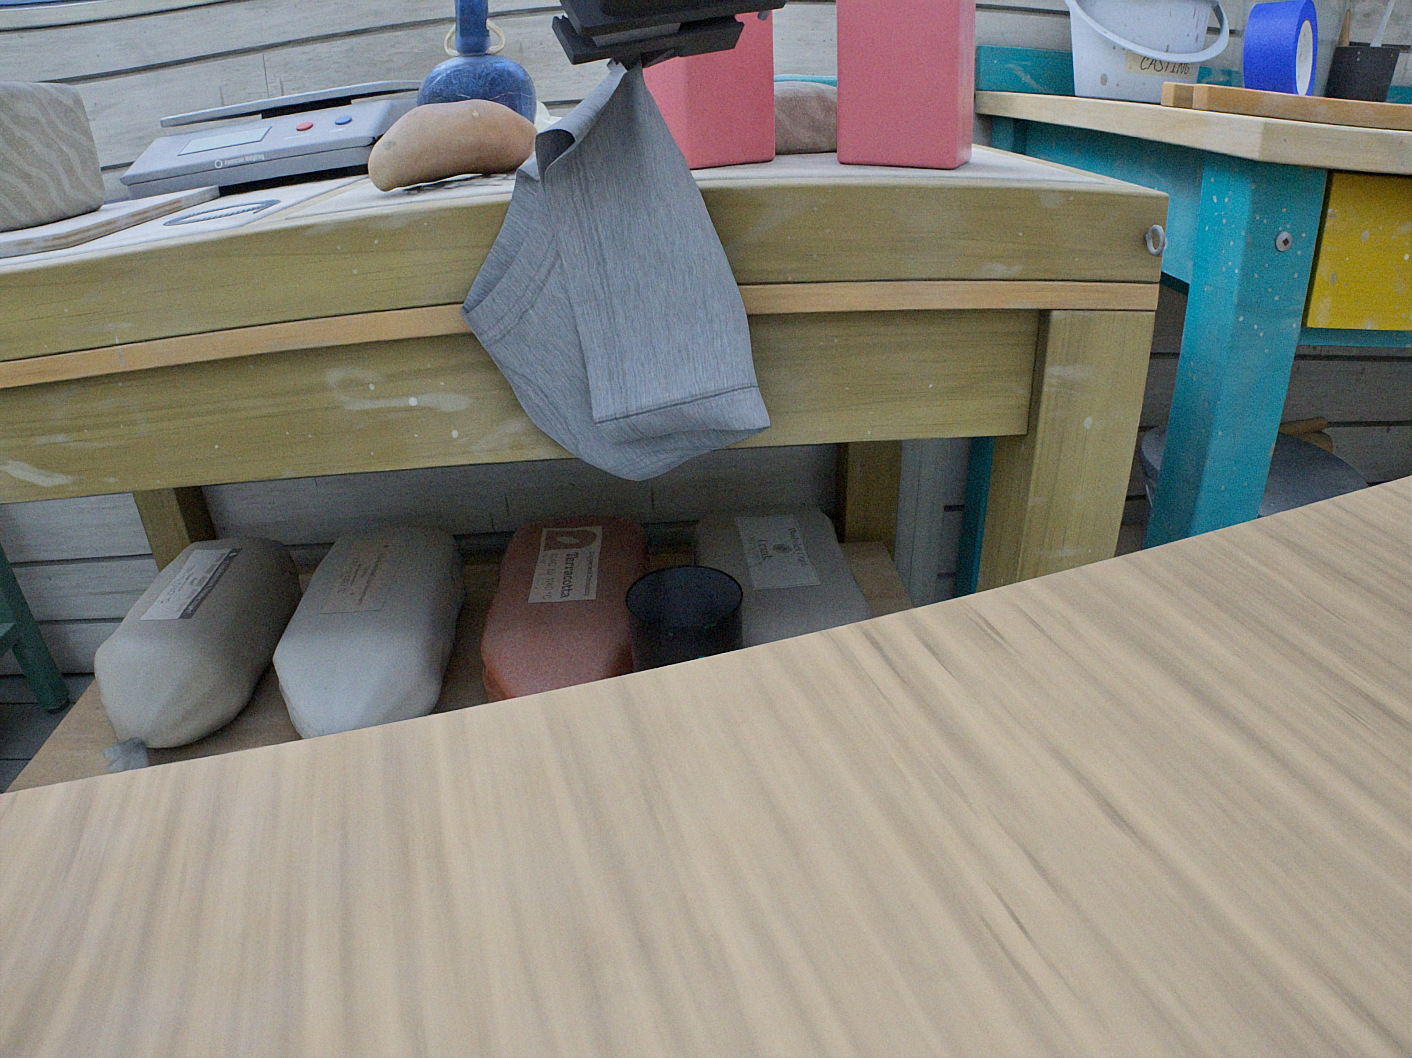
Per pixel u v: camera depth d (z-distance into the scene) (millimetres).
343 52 948
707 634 728
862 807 284
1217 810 269
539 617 878
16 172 530
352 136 692
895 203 472
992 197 473
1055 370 526
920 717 323
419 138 494
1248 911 231
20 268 443
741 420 465
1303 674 328
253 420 518
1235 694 321
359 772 302
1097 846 261
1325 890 233
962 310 520
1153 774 287
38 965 219
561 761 308
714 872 262
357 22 933
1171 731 306
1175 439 702
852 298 497
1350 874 237
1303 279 586
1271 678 328
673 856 268
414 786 296
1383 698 310
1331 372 1247
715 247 453
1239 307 595
